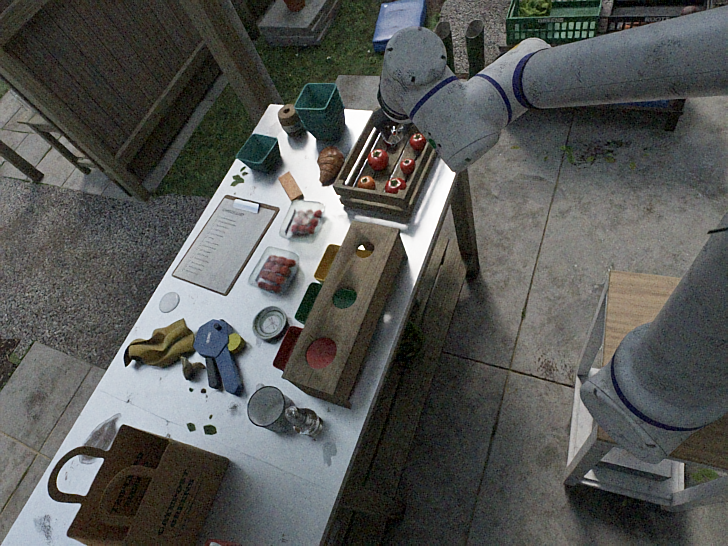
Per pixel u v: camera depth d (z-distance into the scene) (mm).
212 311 1315
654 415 651
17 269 3001
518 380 1868
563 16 1980
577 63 609
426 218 1285
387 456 1639
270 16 3432
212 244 1437
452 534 1663
